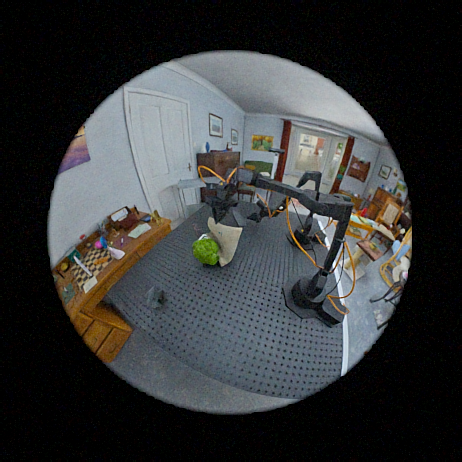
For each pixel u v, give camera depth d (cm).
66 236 51.6
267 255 64.0
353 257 125.7
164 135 117.0
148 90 67.2
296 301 41.7
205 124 176.9
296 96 144.6
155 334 32.0
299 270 55.8
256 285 50.2
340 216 20.7
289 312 40.1
